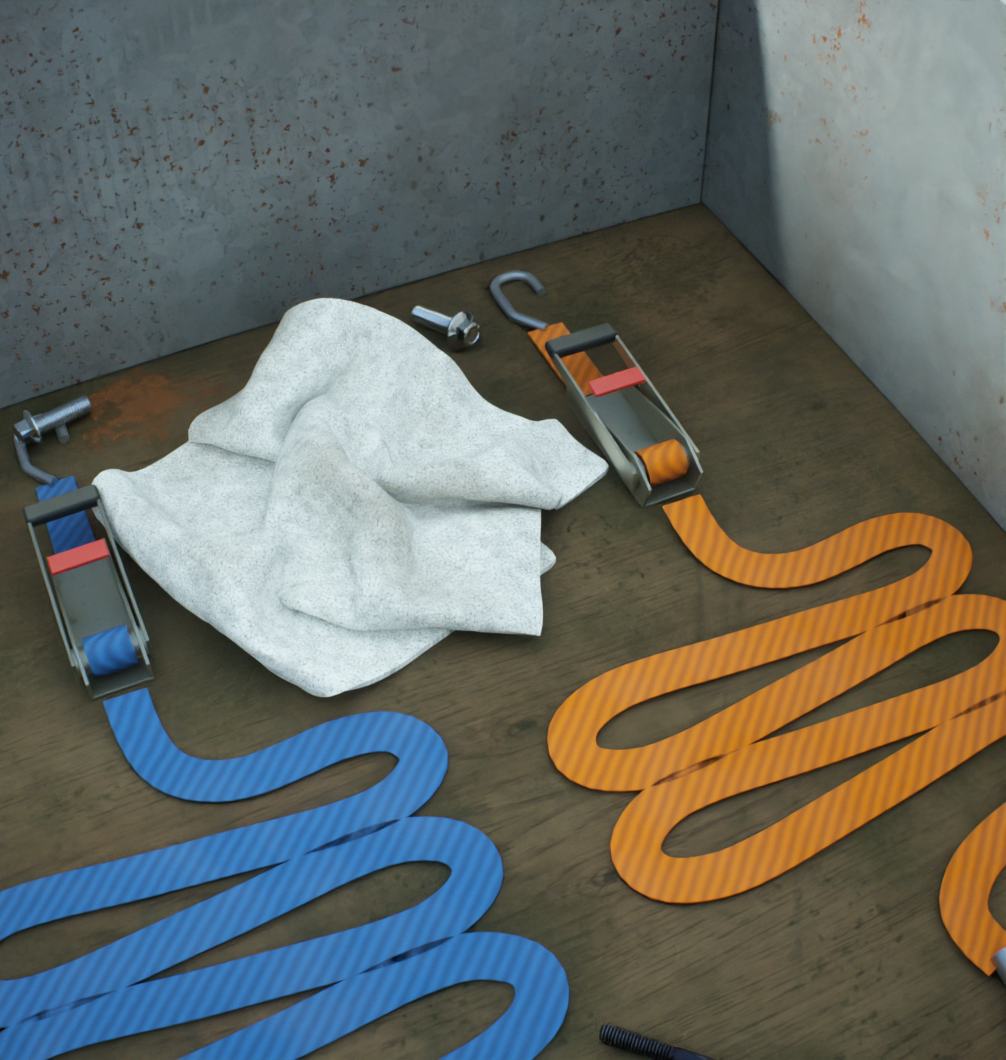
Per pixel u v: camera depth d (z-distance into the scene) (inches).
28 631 30.76
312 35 32.12
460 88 34.94
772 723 28.91
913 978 25.09
